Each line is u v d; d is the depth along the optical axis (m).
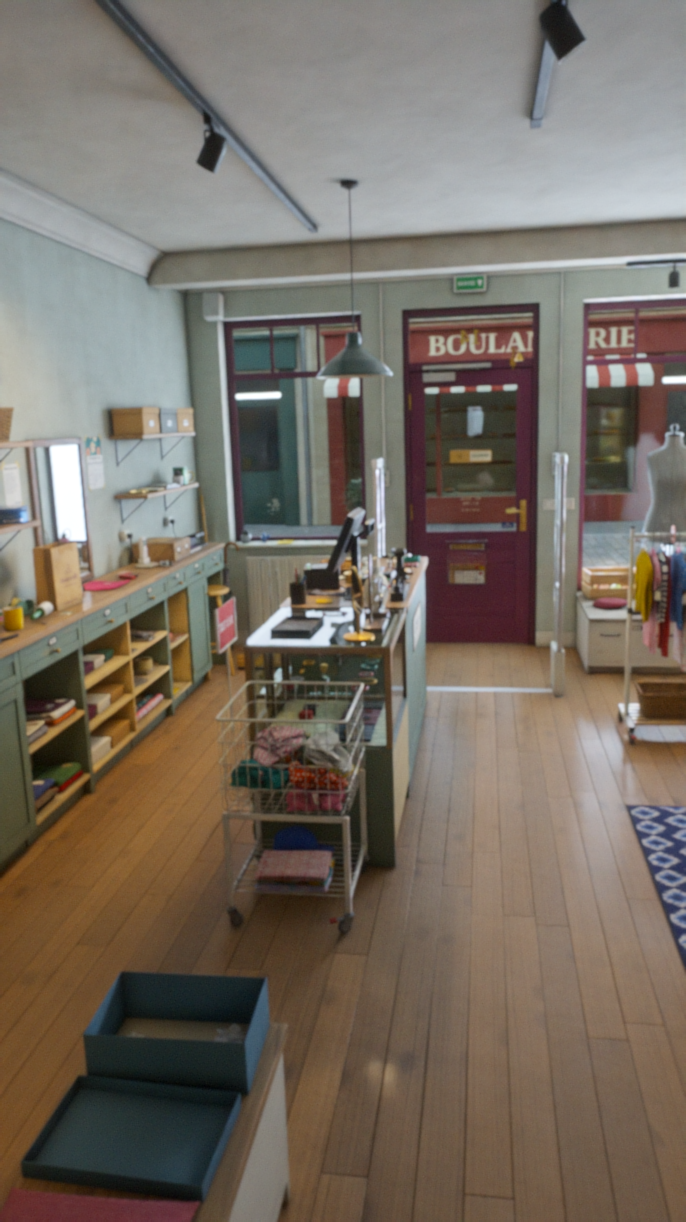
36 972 3.001
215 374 6.946
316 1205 2.073
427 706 5.631
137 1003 2.036
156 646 5.531
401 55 2.885
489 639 7.087
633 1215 2.020
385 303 6.642
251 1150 1.750
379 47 2.817
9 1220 1.490
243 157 3.817
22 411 4.450
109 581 5.079
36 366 4.589
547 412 6.625
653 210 5.242
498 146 3.895
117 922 3.289
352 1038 2.629
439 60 2.935
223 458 7.074
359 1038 2.628
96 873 3.655
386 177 4.334
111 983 2.928
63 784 4.221
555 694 5.734
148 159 3.914
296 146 3.800
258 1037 1.895
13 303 4.365
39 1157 1.662
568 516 6.757
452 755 4.802
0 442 3.838
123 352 5.697
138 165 3.999
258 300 6.779
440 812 4.114
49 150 3.742
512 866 3.600
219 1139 1.690
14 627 3.894
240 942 3.135
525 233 5.667
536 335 6.559
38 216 4.518
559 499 5.484
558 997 2.782
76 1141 1.697
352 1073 2.488
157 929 3.233
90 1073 1.835
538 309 6.520
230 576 7.267
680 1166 2.146
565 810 4.091
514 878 3.506
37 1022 2.747
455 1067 2.498
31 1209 1.507
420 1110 2.348
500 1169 2.155
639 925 3.157
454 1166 2.168
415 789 4.379
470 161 4.110
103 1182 1.588
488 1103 2.363
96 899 3.453
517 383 6.653
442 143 3.826
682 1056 2.511
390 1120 2.318
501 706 5.584
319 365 6.986
